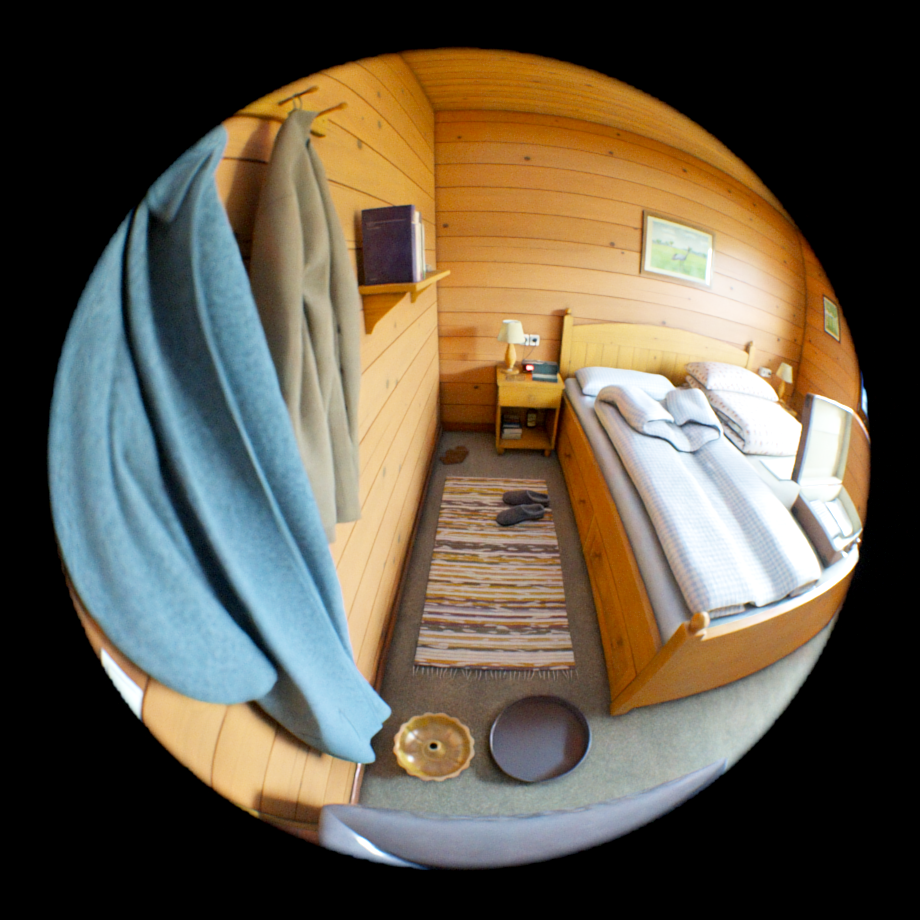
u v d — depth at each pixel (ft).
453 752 2.977
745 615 2.479
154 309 0.611
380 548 3.948
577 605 4.677
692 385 6.674
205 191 0.592
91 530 0.437
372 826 0.912
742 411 5.203
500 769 2.782
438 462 7.879
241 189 1.085
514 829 0.914
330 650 1.562
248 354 0.907
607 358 7.594
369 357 3.322
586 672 3.769
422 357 6.116
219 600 0.938
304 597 1.322
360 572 3.255
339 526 2.756
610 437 5.211
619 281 6.737
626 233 6.112
